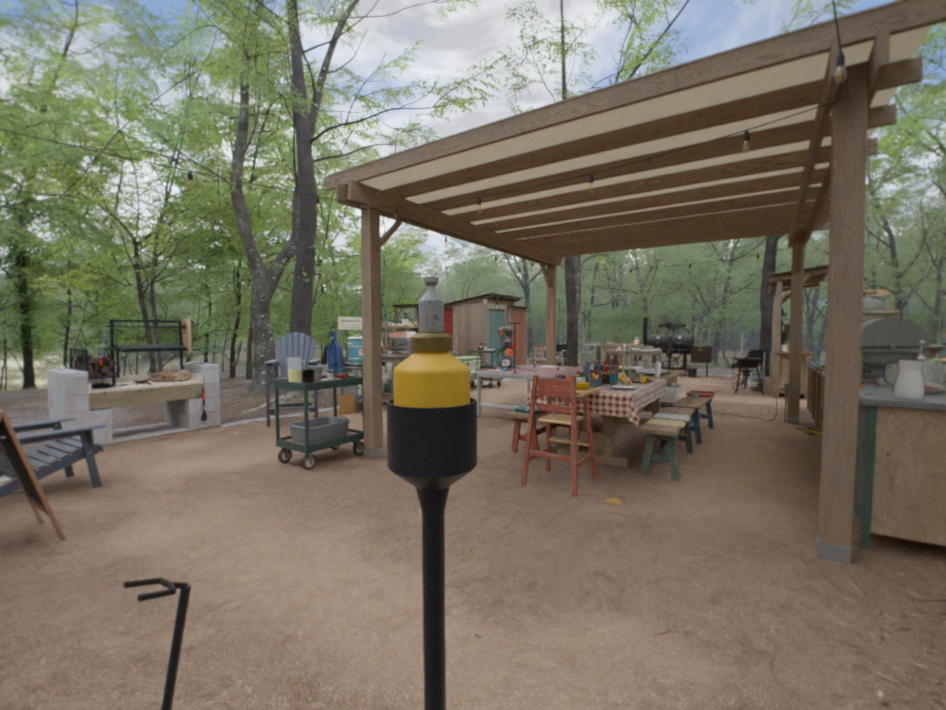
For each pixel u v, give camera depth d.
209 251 10.566
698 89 2.770
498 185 4.684
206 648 1.750
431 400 0.443
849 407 2.346
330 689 1.552
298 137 9.464
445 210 5.156
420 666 1.666
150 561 2.428
